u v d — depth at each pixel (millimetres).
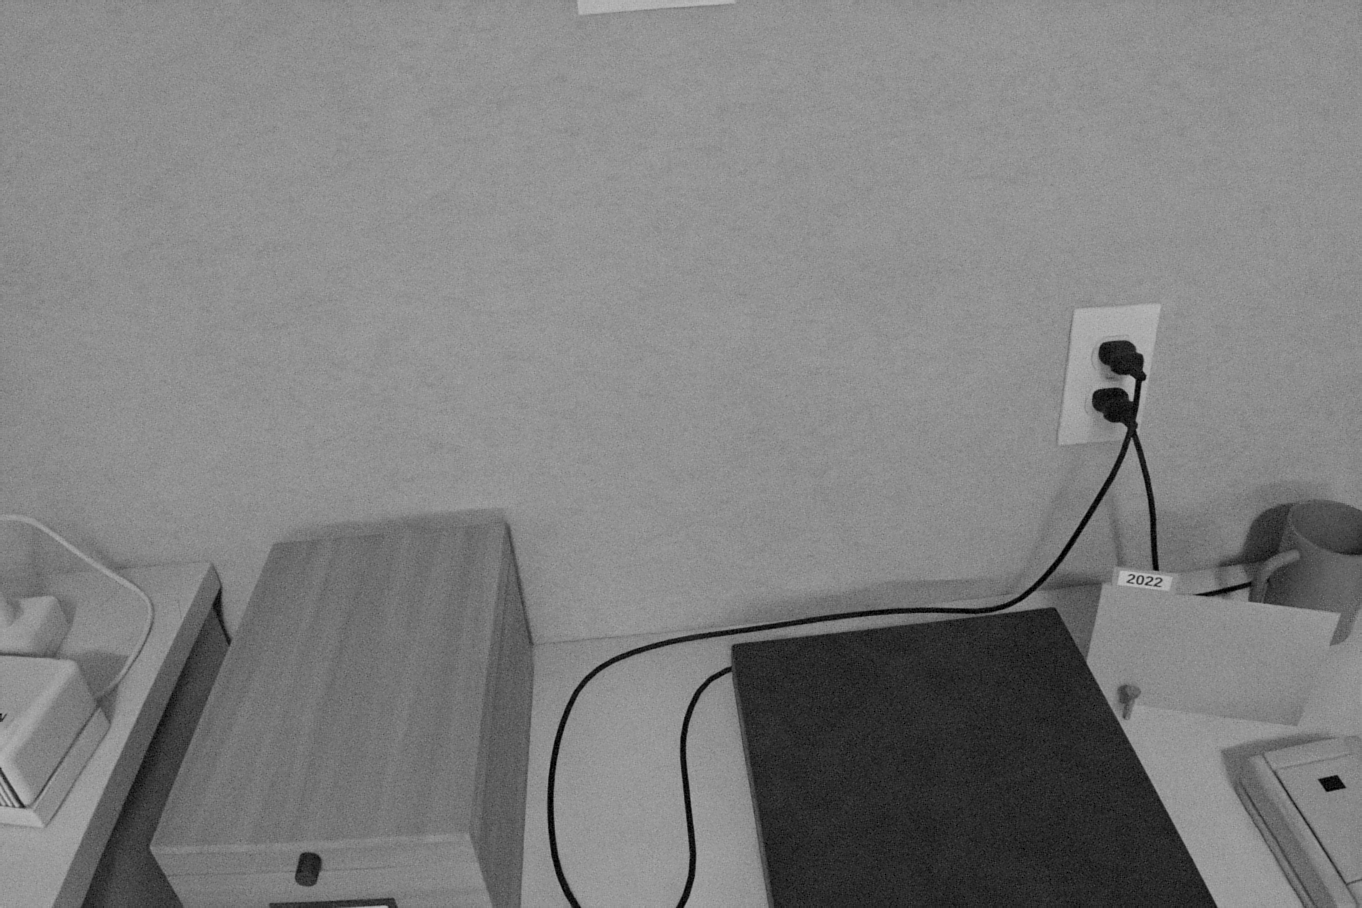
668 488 769
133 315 663
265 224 641
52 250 634
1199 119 650
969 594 846
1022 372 741
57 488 727
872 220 673
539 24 593
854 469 773
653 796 691
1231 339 740
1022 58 623
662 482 766
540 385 717
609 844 658
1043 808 604
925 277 697
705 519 786
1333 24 619
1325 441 797
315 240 649
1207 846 613
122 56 576
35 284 645
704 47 608
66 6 557
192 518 750
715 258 679
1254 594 747
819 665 730
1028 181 666
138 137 603
